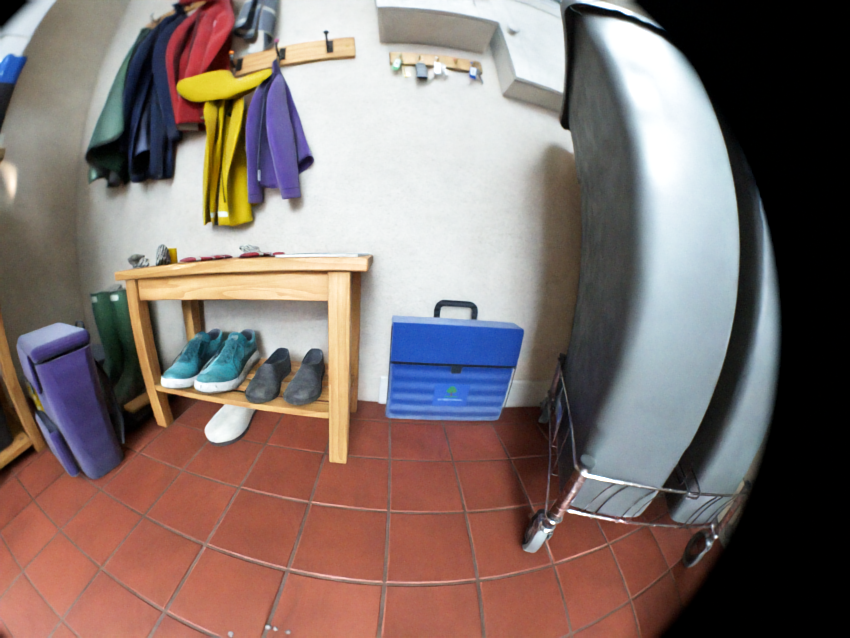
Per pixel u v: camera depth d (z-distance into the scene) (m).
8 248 0.527
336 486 0.518
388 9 0.347
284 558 0.350
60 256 0.823
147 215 0.800
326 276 0.476
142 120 0.564
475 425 0.691
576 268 0.603
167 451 0.580
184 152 0.710
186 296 0.541
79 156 0.766
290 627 0.229
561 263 0.612
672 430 0.141
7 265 0.538
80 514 0.323
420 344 0.666
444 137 0.582
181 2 0.361
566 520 0.326
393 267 0.719
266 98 0.536
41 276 0.732
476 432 0.660
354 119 0.609
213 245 0.791
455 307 0.719
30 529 0.215
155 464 0.528
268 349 0.862
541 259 0.625
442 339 0.651
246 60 0.563
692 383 0.118
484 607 0.224
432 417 0.729
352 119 0.610
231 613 0.238
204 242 0.793
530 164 0.548
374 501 0.475
